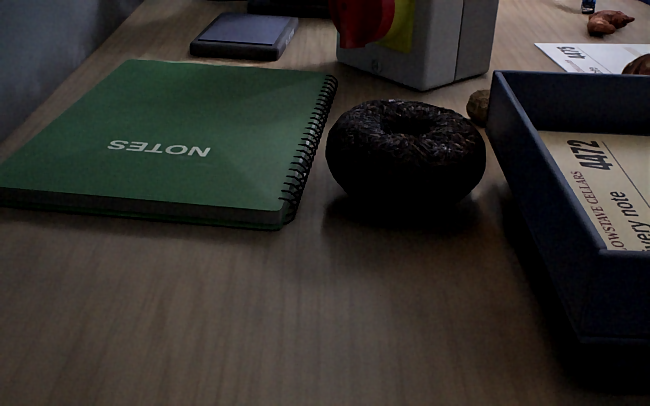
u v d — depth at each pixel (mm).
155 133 427
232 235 353
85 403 252
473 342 288
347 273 327
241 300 307
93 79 541
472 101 486
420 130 383
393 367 273
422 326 295
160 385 261
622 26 705
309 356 277
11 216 362
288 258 336
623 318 241
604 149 375
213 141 420
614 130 403
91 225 356
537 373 273
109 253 335
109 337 283
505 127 359
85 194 359
